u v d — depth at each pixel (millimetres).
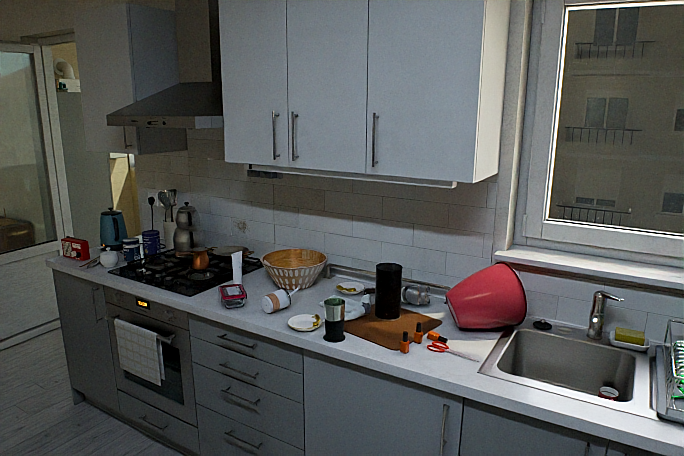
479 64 1518
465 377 1488
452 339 1733
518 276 1729
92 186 4110
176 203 2812
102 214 2701
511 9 1735
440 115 1617
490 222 1932
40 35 3367
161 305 2173
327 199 2309
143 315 2263
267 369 1906
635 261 1807
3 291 3418
